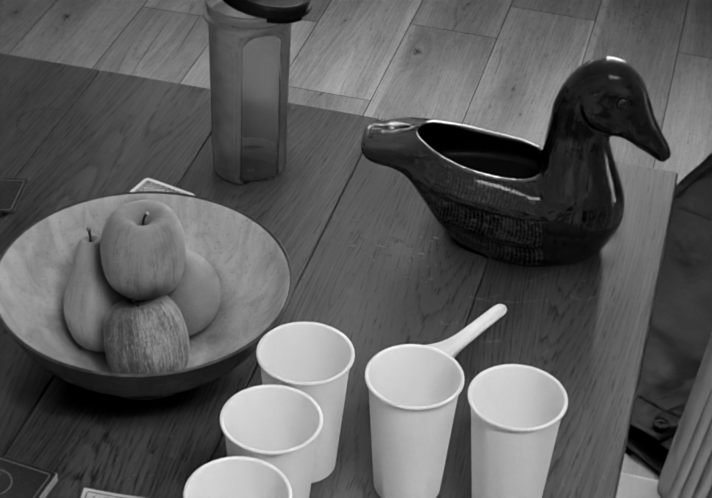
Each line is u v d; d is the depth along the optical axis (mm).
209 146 1830
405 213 1738
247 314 1525
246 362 1531
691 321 2866
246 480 1268
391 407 1324
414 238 1702
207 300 1504
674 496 1763
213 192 1756
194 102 1905
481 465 1342
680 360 2770
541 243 1643
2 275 1487
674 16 3823
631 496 1834
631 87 1587
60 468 1405
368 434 1457
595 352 1562
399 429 1334
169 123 1866
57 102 1895
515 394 1374
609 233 1657
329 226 1714
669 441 2588
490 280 1649
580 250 1654
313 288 1627
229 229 1575
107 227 1446
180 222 1591
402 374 1389
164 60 3555
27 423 1450
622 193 1659
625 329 1593
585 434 1467
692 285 2945
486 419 1307
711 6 3875
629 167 1829
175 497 1383
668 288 2935
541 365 1544
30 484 1375
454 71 3563
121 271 1441
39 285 1530
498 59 3615
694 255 3020
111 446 1431
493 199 1628
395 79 3525
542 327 1590
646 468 2571
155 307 1440
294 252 1674
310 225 1714
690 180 3208
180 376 1383
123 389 1391
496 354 1555
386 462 1363
